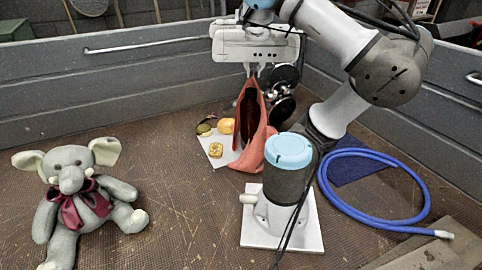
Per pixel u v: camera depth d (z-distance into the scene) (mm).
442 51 609
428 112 675
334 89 977
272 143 478
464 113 599
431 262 463
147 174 725
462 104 599
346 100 457
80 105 857
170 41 823
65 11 2050
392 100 322
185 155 787
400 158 751
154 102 957
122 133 891
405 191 651
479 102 568
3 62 711
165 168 743
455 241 517
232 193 661
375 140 823
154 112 979
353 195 645
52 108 828
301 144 474
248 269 504
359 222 583
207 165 749
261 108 653
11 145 835
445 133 649
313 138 507
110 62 822
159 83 926
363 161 737
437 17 3383
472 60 560
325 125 502
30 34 1927
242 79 1061
